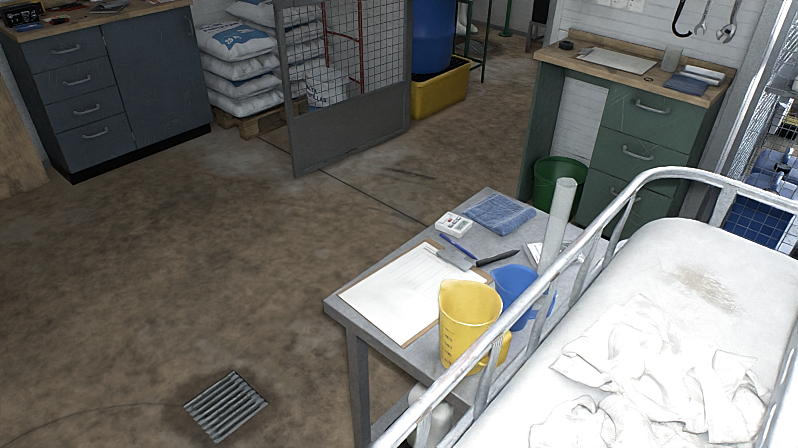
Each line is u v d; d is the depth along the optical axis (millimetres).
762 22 1992
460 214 1521
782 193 2395
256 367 2047
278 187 3086
